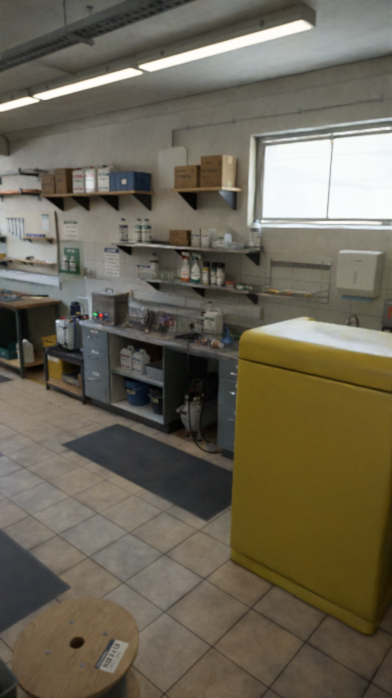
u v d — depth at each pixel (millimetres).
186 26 2628
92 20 2220
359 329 2541
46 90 3739
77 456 3901
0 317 6296
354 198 3517
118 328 4447
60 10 2451
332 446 2180
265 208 4012
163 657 2113
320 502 2269
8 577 2568
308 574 2381
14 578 2561
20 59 2739
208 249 4042
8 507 3197
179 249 4396
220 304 4306
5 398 5141
